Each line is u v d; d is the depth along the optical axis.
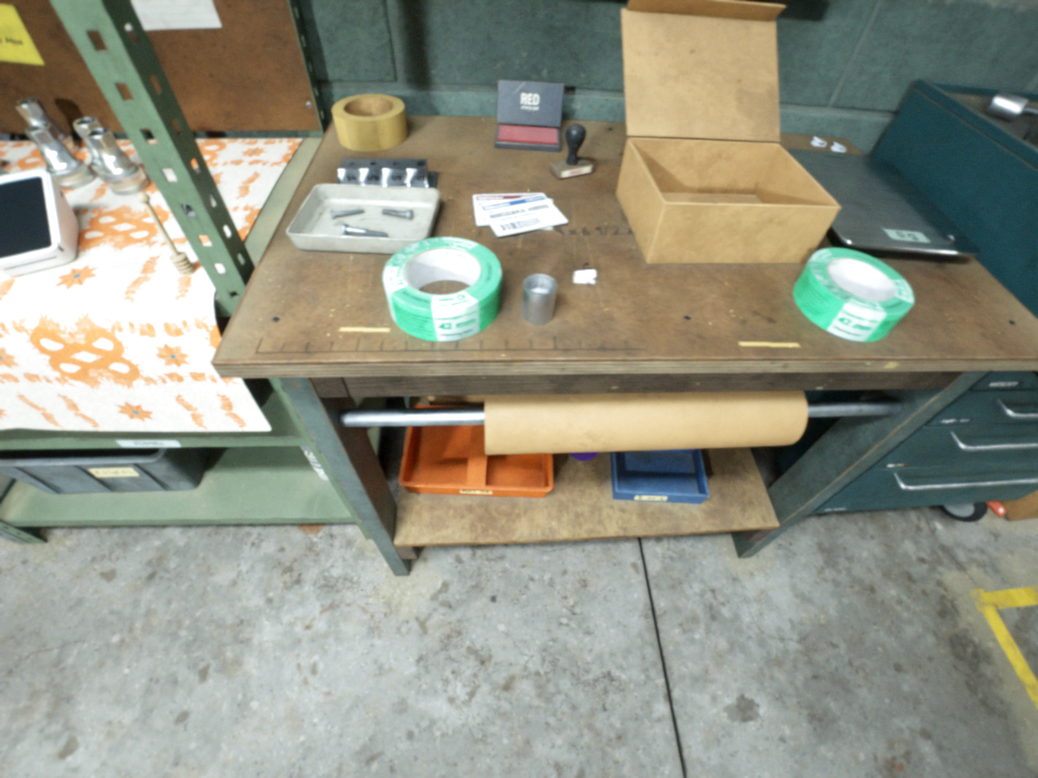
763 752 0.955
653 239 0.553
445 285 0.532
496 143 0.746
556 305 0.522
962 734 0.985
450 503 1.029
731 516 1.045
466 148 0.748
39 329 0.544
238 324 0.477
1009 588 1.199
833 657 1.078
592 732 0.966
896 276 0.530
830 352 0.503
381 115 0.705
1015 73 0.814
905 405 0.704
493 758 0.928
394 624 1.077
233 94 0.761
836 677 1.051
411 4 0.698
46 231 0.554
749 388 0.603
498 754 0.933
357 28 0.718
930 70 0.807
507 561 1.187
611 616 1.117
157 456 0.948
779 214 0.540
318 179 0.666
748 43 0.623
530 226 0.604
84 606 1.047
